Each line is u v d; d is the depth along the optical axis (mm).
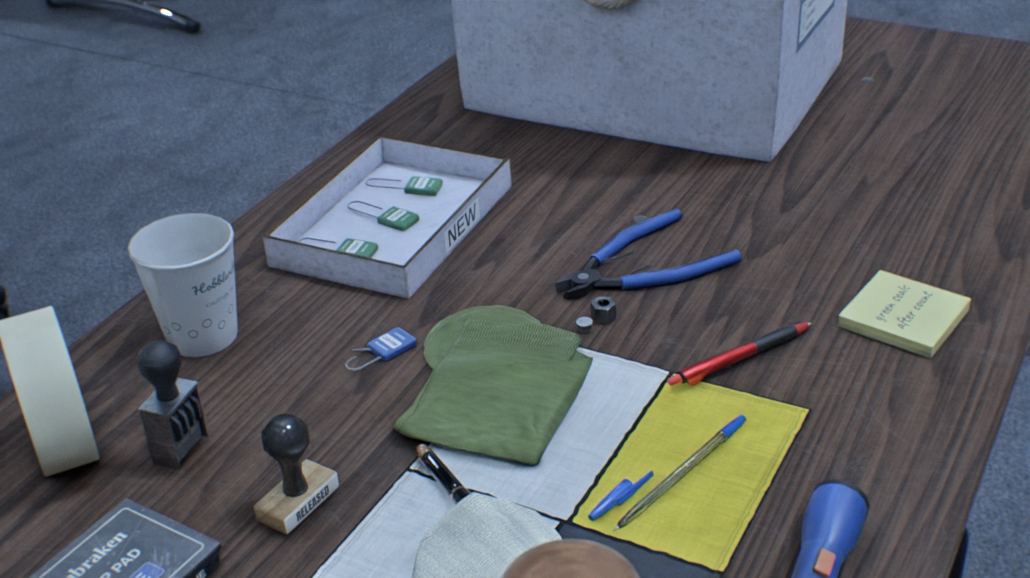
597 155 1289
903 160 1252
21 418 990
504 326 1043
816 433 932
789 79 1247
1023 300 1054
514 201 1223
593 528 863
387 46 3434
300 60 3387
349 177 1238
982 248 1119
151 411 904
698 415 953
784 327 1020
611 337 1039
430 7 3642
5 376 2317
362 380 1008
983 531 1893
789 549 841
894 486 884
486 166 1241
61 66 3428
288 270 1142
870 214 1173
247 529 880
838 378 983
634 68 1270
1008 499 1945
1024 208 1169
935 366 989
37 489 923
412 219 1184
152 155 2988
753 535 852
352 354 1037
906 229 1150
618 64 1275
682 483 895
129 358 1047
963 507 864
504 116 1369
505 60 1331
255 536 874
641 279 1087
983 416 939
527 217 1198
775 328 1038
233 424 972
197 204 2791
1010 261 1101
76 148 3035
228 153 2978
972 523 1908
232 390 1006
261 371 1024
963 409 946
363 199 1231
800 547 842
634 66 1269
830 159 1260
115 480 927
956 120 1314
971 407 948
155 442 921
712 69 1234
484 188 1192
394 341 1036
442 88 1432
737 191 1218
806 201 1197
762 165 1257
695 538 851
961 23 3380
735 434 934
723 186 1227
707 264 1100
